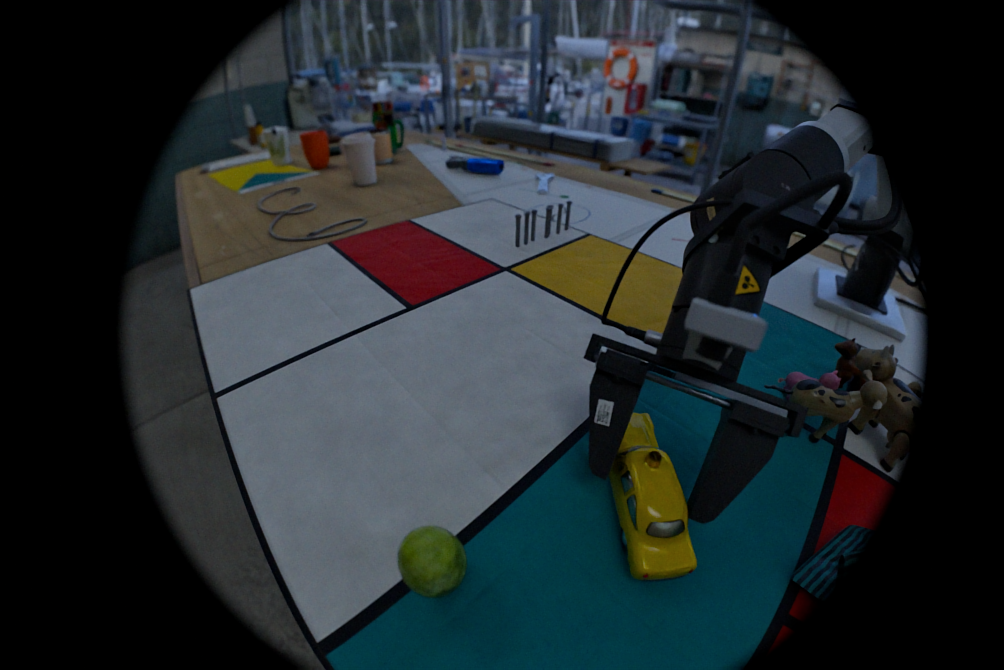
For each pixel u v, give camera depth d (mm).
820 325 482
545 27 3737
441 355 402
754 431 210
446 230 705
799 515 256
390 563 228
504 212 803
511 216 783
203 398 1325
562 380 376
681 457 304
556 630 200
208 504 976
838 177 149
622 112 6672
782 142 236
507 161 1233
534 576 226
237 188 984
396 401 345
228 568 832
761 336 161
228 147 2489
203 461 1097
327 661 174
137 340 1590
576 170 1183
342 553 230
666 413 344
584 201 896
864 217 467
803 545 236
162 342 1591
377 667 176
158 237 2368
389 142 1175
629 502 232
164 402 1284
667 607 209
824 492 271
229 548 880
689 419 338
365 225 722
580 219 785
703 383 231
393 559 230
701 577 224
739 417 214
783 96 4724
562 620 204
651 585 221
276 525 240
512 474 287
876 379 301
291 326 436
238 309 463
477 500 269
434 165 1183
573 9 16599
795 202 157
